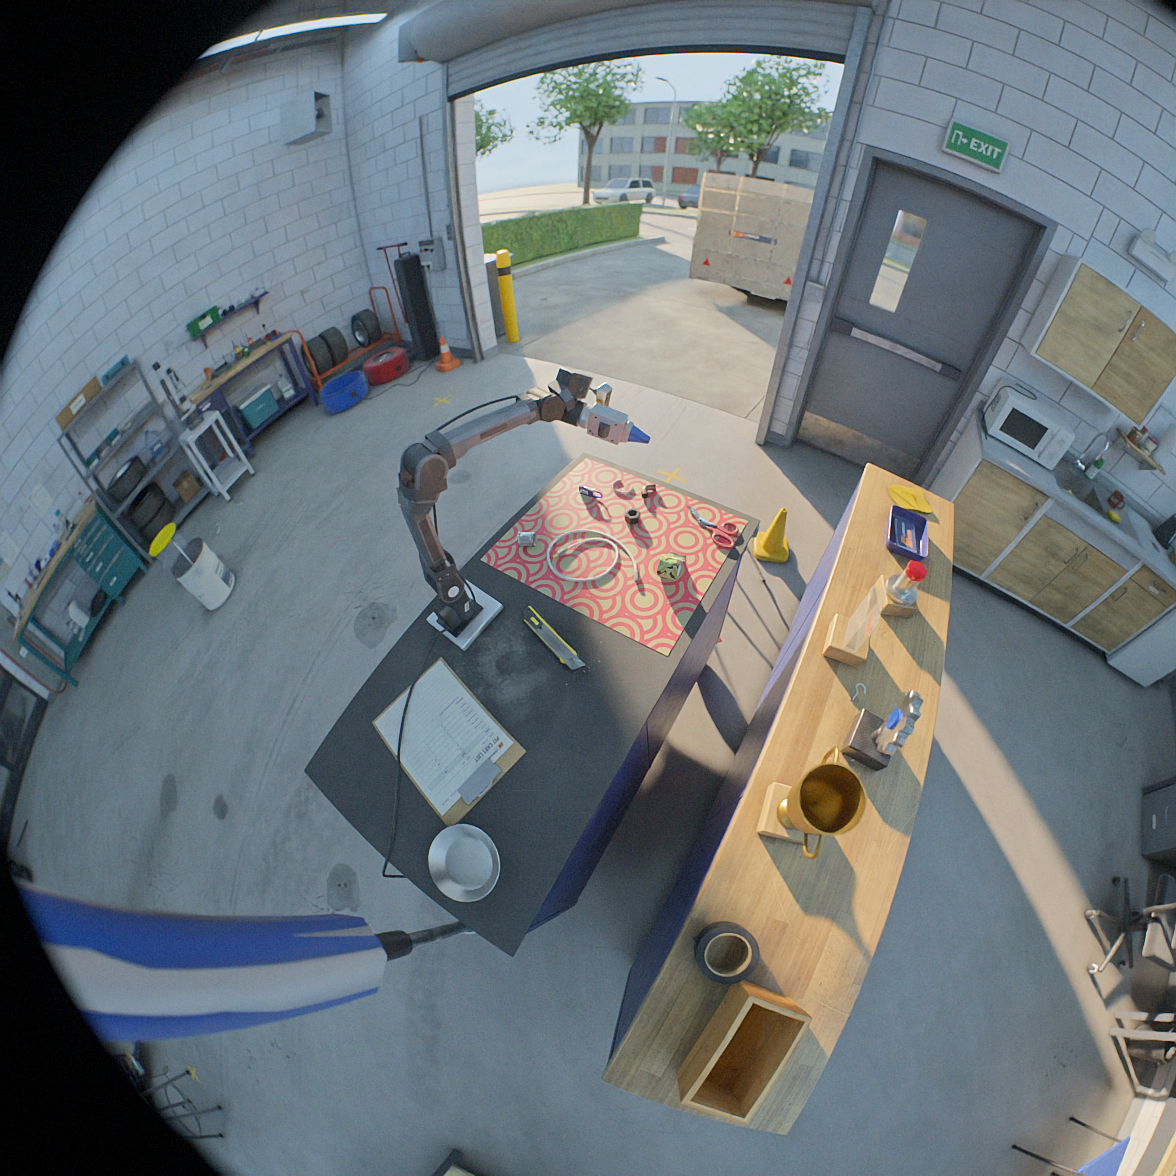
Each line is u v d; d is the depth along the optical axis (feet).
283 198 4.423
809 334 7.487
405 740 2.361
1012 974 3.907
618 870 4.585
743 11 2.270
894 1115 2.687
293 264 6.454
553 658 2.910
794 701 2.977
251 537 6.337
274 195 4.056
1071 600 7.056
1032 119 2.386
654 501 3.925
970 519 7.070
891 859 2.389
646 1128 2.554
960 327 6.340
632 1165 2.134
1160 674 6.675
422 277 9.041
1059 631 7.892
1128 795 5.691
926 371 7.386
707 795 5.291
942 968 4.061
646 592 3.332
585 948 3.953
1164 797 5.034
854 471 9.800
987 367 6.290
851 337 7.568
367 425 8.931
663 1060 1.536
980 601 7.977
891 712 2.586
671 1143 2.436
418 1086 2.218
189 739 3.698
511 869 2.079
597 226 21.827
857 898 2.229
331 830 3.958
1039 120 2.333
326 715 4.842
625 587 3.332
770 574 7.546
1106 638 7.135
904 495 4.511
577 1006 3.494
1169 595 5.532
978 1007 3.647
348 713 2.371
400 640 2.773
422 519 2.102
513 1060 2.868
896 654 3.319
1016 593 7.707
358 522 7.003
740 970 1.813
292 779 4.144
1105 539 5.753
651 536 3.670
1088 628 7.252
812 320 7.223
